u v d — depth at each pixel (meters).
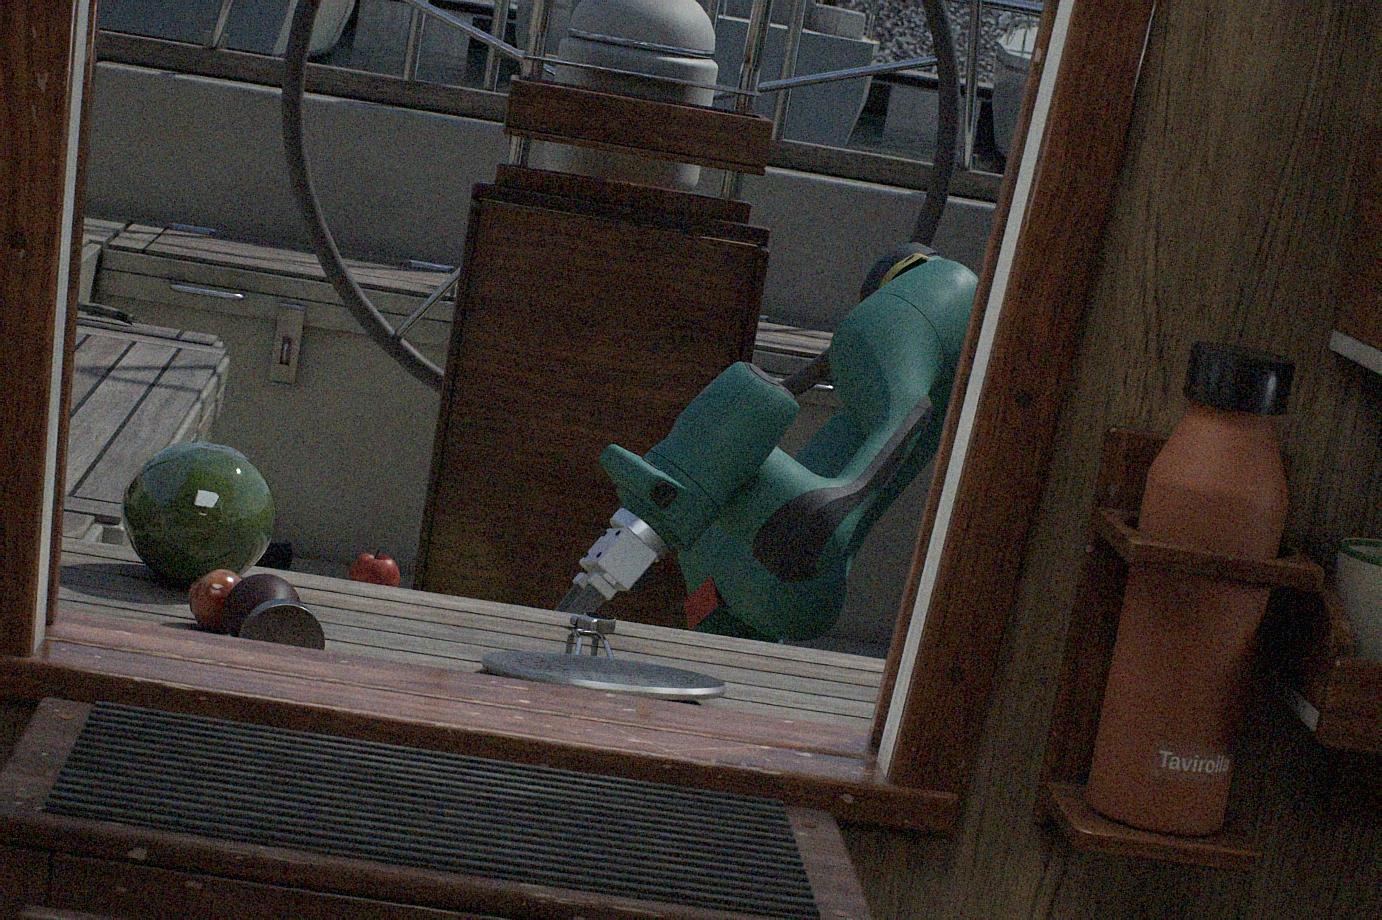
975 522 1.671
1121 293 1.666
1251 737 1.717
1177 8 1.640
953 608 1.679
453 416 3.484
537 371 3.482
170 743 1.581
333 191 4.611
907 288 2.910
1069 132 1.636
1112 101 1.635
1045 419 1.663
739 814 1.636
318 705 1.662
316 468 4.301
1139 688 1.616
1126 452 1.671
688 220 3.484
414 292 4.254
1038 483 1.670
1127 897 1.729
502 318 3.468
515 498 3.506
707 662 2.285
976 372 1.694
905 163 4.749
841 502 2.732
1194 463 1.597
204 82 4.572
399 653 2.148
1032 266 1.648
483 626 2.276
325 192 4.611
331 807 1.523
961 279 2.935
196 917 1.445
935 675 1.685
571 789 1.628
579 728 1.703
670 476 2.659
